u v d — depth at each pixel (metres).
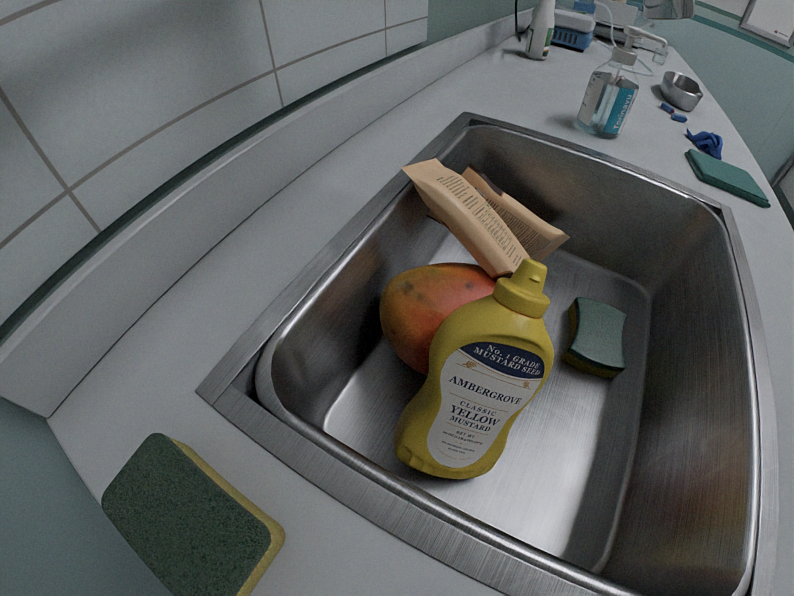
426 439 0.248
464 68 0.539
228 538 0.116
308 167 0.324
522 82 0.499
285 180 0.303
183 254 0.235
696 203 0.298
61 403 0.178
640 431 0.292
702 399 0.216
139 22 0.148
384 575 0.130
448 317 0.241
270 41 0.238
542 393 0.334
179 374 0.194
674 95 0.477
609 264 0.425
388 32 0.366
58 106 0.133
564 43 0.700
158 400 0.183
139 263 0.203
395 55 0.416
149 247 0.206
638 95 0.508
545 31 0.547
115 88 0.157
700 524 0.156
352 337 0.314
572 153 0.349
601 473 0.279
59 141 0.142
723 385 0.197
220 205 0.248
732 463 0.155
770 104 0.909
